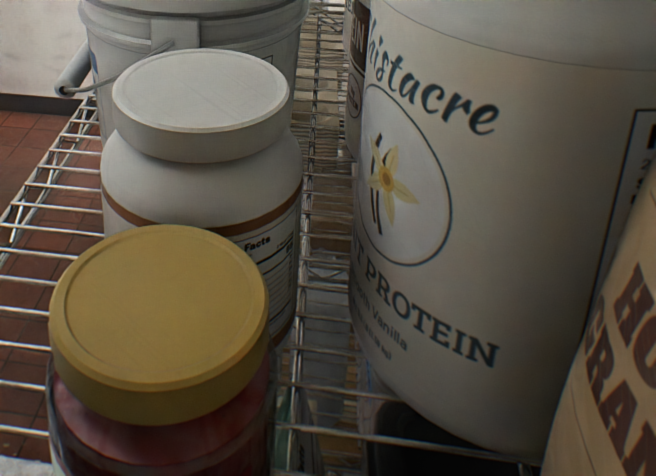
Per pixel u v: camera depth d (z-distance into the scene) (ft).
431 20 0.921
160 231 0.882
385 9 1.019
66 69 1.763
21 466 2.717
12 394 6.363
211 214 1.043
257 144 1.064
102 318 0.750
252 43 1.511
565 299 0.926
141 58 1.529
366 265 1.165
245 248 1.078
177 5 1.431
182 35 1.455
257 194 1.069
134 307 0.765
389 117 1.036
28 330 7.060
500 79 0.865
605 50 0.806
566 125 0.844
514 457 1.058
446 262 0.990
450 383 1.046
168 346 0.715
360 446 3.907
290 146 1.164
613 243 0.888
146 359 0.700
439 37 0.912
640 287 0.646
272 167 1.100
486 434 1.039
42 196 1.840
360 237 1.187
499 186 0.907
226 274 0.812
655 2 0.821
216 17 1.470
